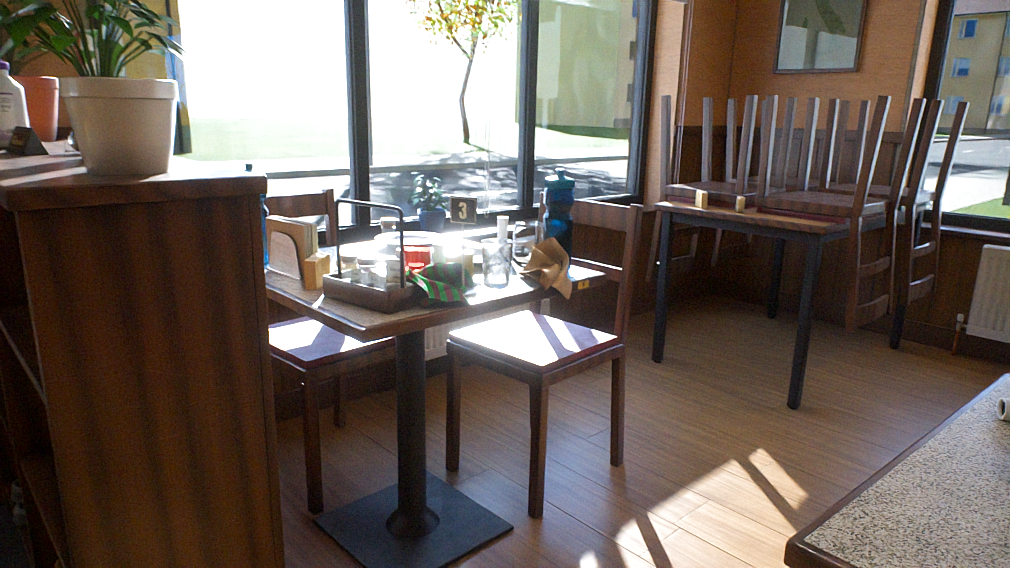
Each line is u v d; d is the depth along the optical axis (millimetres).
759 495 2076
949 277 3365
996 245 3156
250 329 1042
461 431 2443
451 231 2986
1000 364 3226
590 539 1845
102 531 955
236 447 1066
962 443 842
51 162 1125
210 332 1001
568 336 2065
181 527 1032
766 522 1939
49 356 868
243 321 1032
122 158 945
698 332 3598
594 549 1804
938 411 2696
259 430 1086
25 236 825
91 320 892
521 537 1847
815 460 2293
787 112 2967
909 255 2883
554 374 1859
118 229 892
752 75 3955
